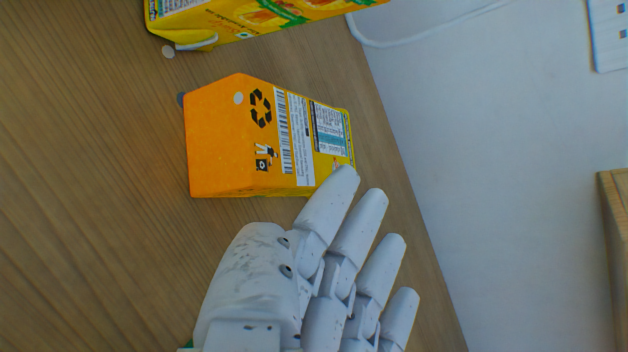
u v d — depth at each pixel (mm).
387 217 391
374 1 154
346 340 130
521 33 361
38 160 132
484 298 556
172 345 165
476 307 572
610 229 374
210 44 190
